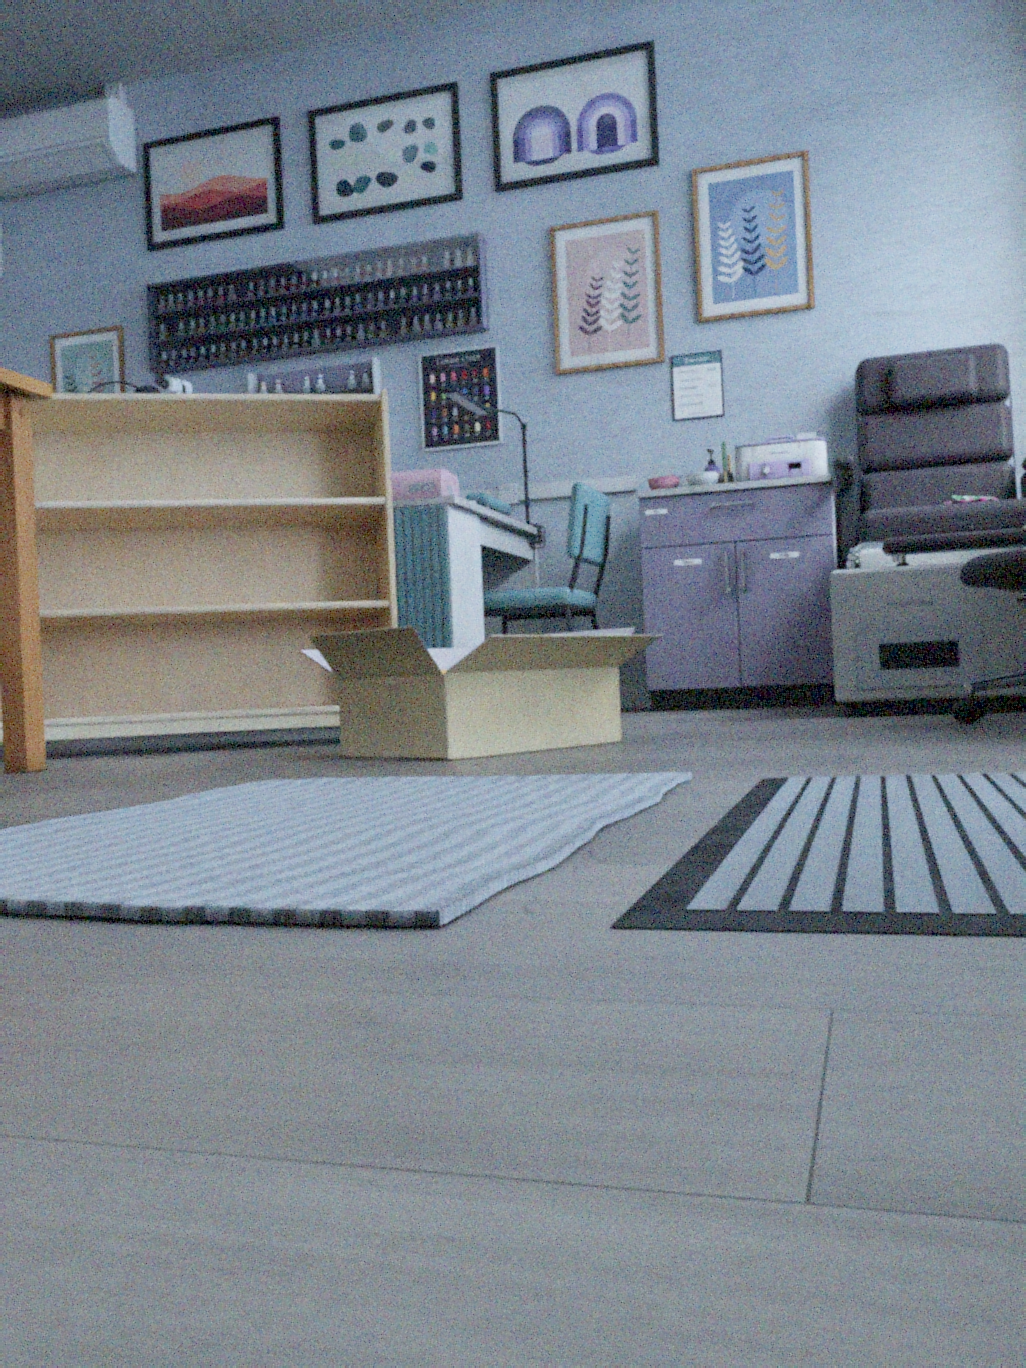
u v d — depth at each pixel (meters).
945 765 1.584
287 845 1.008
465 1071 0.419
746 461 4.390
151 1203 0.321
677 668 4.422
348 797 1.428
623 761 1.919
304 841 1.029
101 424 3.092
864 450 4.446
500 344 5.070
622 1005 0.494
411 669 2.161
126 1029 0.490
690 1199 0.309
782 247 4.714
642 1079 0.402
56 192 5.710
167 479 3.213
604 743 2.452
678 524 4.414
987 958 0.546
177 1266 0.285
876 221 4.619
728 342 4.790
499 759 2.102
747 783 1.450
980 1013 0.461
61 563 3.160
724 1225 0.294
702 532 4.389
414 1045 0.451
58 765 2.529
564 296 4.975
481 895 0.731
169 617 2.998
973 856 0.806
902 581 3.181
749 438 4.771
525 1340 0.246
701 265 4.807
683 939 0.612
